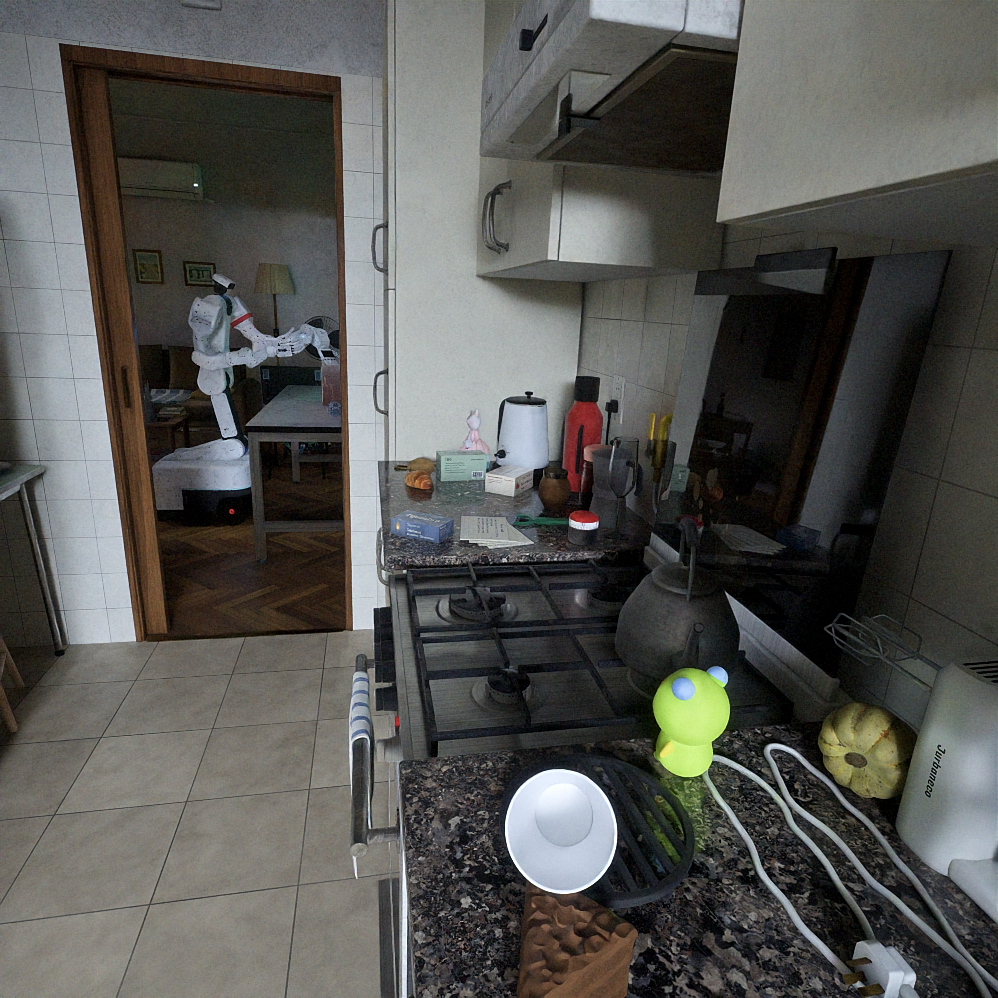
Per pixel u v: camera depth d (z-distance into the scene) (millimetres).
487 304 1916
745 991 472
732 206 564
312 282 6316
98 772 1906
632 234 1154
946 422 745
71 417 2338
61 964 1363
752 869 577
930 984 484
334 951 1419
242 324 4032
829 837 617
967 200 427
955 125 350
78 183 2128
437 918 516
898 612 816
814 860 590
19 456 2340
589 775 658
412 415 1967
